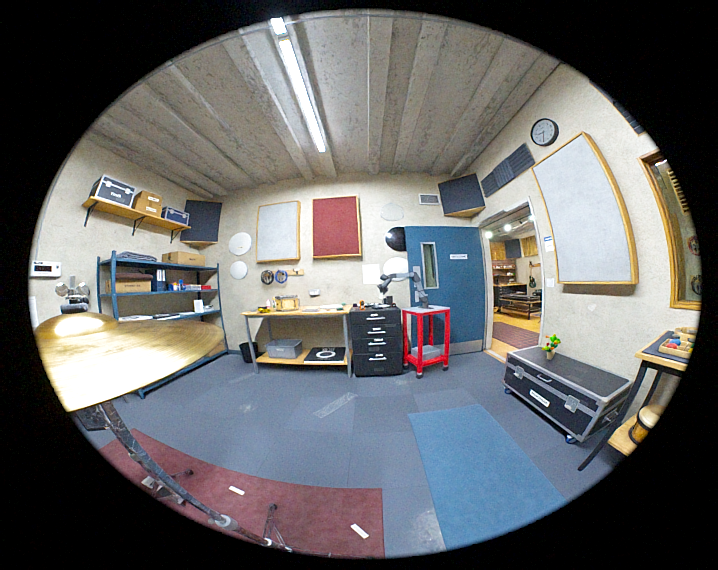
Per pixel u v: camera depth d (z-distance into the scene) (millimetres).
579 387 586
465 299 2326
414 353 1996
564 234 984
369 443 908
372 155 1985
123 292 1071
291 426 1064
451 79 764
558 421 620
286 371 2062
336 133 1584
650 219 359
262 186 2511
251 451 735
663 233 301
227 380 1678
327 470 659
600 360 704
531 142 1017
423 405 1314
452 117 1263
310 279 2515
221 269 2528
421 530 229
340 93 998
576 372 731
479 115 1117
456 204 2335
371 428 1069
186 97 582
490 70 550
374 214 2499
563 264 1037
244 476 510
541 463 434
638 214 426
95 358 57
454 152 1832
